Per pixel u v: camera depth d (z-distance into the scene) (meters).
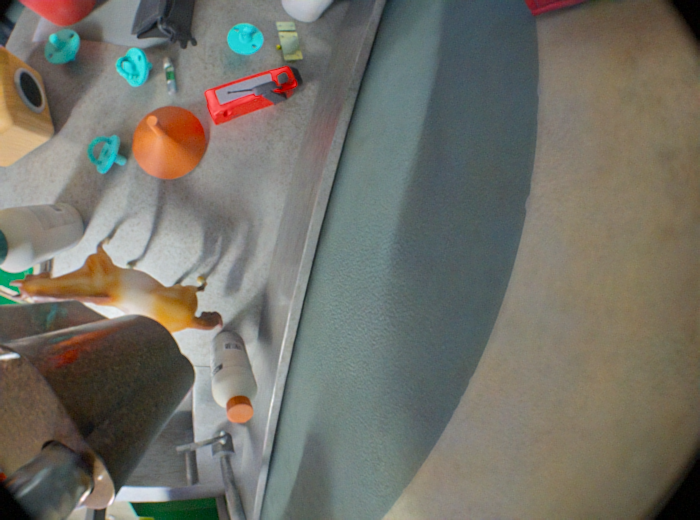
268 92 0.208
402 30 0.201
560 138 0.081
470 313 0.112
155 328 0.068
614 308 0.057
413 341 0.140
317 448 0.205
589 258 0.068
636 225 0.053
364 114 0.239
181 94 0.244
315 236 0.262
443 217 0.138
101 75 0.179
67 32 0.118
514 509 0.059
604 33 0.053
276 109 0.315
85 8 0.122
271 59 0.290
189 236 0.294
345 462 0.165
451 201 0.134
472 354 0.106
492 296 0.104
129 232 0.249
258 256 0.352
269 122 0.315
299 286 0.265
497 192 0.109
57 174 0.179
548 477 0.056
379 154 0.204
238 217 0.325
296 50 0.292
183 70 0.235
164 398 0.050
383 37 0.234
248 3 0.244
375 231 0.192
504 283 0.100
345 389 0.187
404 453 0.122
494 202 0.110
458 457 0.094
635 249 0.053
